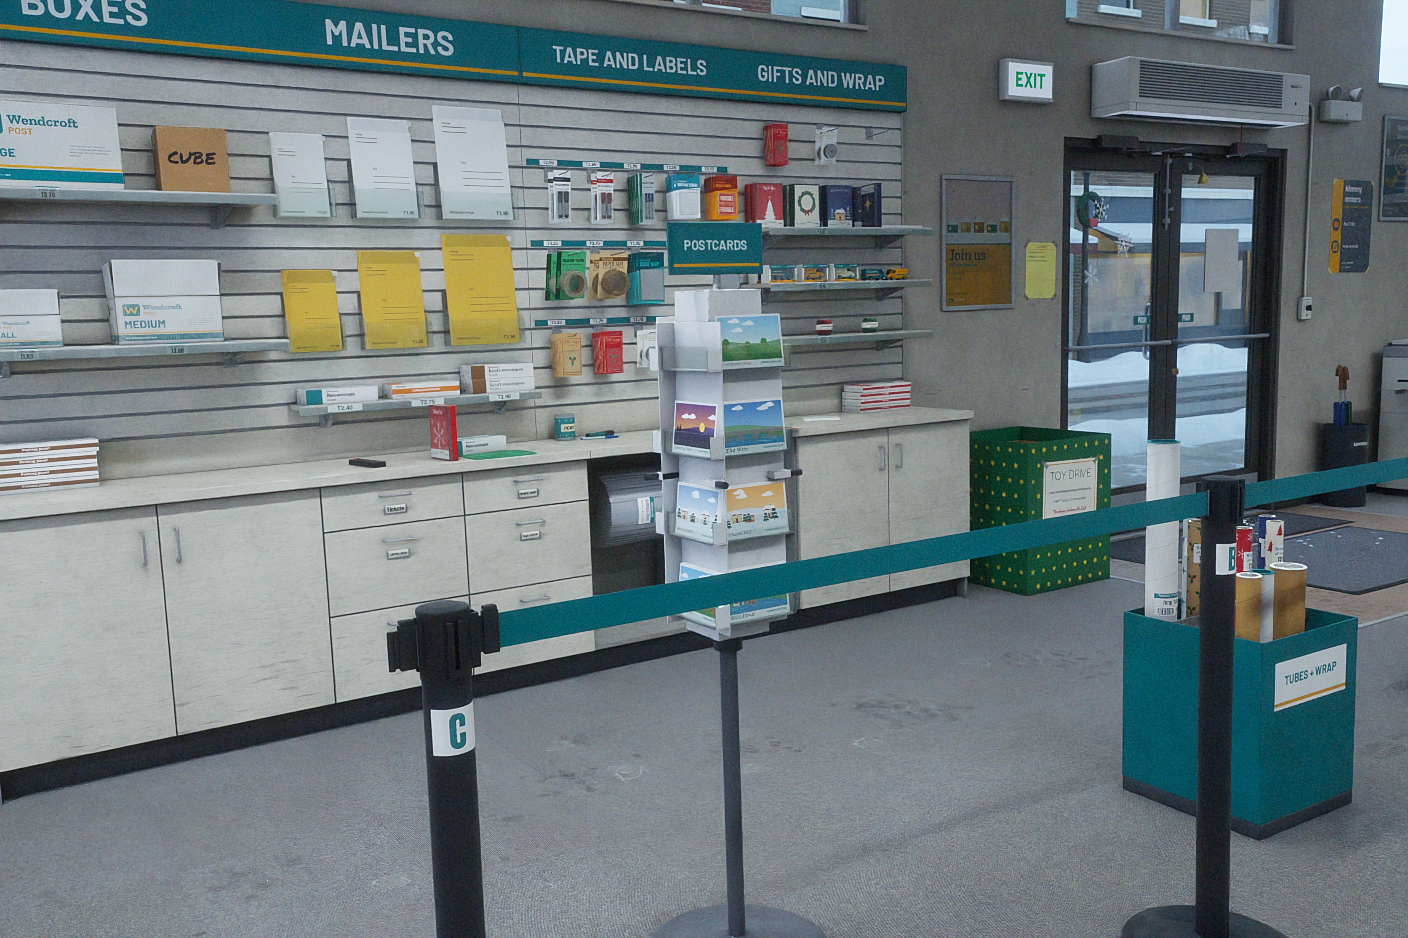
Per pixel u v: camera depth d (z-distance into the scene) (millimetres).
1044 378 6286
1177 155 6748
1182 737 3168
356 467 4070
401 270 4362
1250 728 3001
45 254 3799
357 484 3956
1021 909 2711
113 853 3171
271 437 4211
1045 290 6224
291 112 4156
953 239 5852
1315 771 3119
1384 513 7262
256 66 4073
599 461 4918
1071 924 2642
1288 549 6310
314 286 4201
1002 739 3747
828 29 5335
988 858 2959
